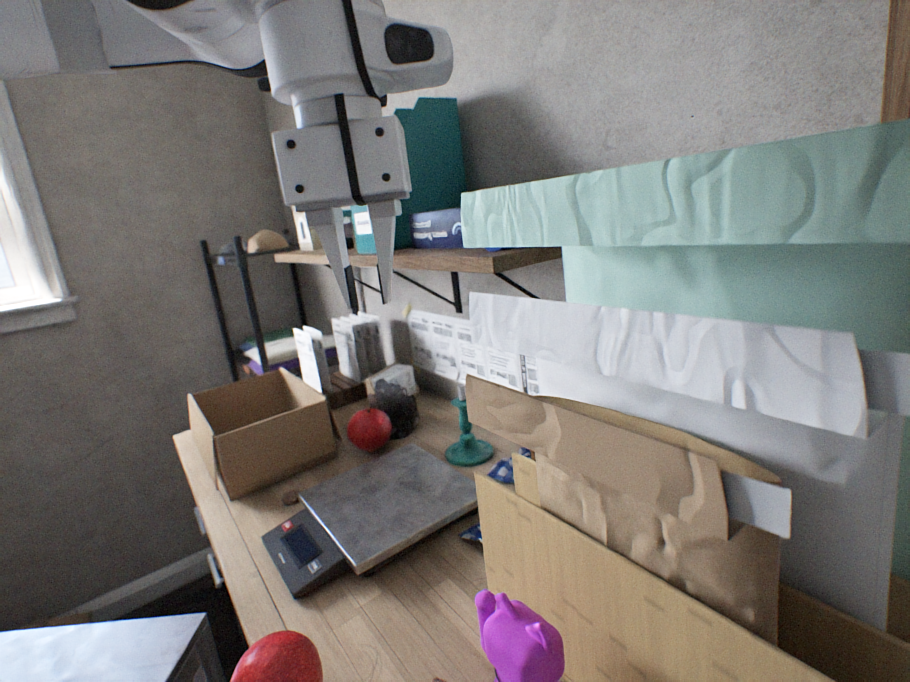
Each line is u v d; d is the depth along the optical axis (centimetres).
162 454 191.9
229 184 194.4
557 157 83.1
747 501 25.4
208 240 192.4
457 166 98.3
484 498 55.8
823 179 24.4
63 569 177.5
